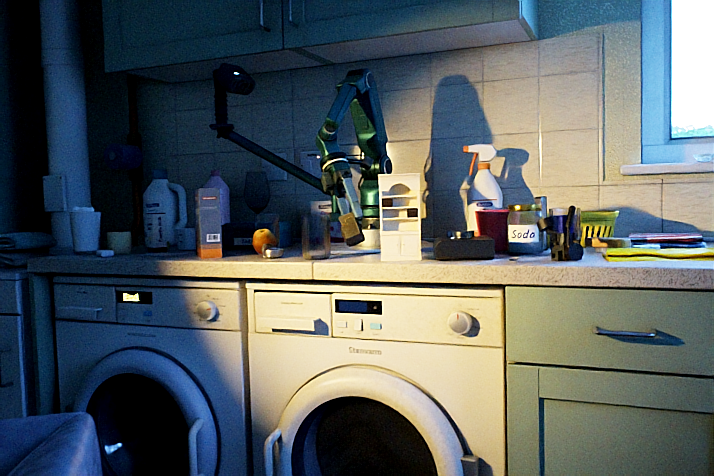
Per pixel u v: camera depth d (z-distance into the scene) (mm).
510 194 1862
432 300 1392
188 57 1891
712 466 1168
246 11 1814
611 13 1733
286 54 1891
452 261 1376
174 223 2128
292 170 1756
